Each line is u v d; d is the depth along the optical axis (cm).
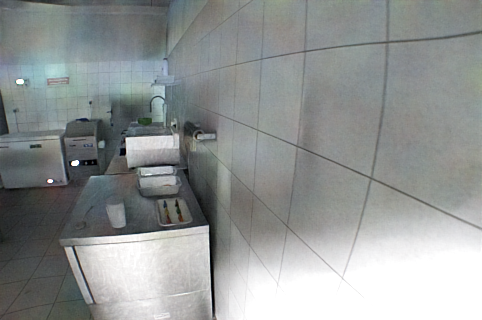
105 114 376.5
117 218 104.7
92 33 328.8
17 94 302.6
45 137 288.5
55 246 188.2
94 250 88.7
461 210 19.9
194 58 148.0
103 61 350.7
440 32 20.4
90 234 88.9
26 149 279.8
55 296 135.8
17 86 296.4
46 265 162.4
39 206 252.9
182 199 127.0
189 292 114.7
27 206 247.8
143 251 98.2
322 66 40.9
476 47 17.6
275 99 57.7
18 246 177.6
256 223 72.6
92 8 315.8
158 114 414.4
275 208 60.9
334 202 40.6
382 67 29.1
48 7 288.3
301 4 43.9
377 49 29.3
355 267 35.3
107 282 94.7
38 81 312.0
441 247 21.8
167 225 102.9
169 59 316.5
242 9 72.2
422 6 21.7
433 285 22.2
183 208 120.1
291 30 48.6
